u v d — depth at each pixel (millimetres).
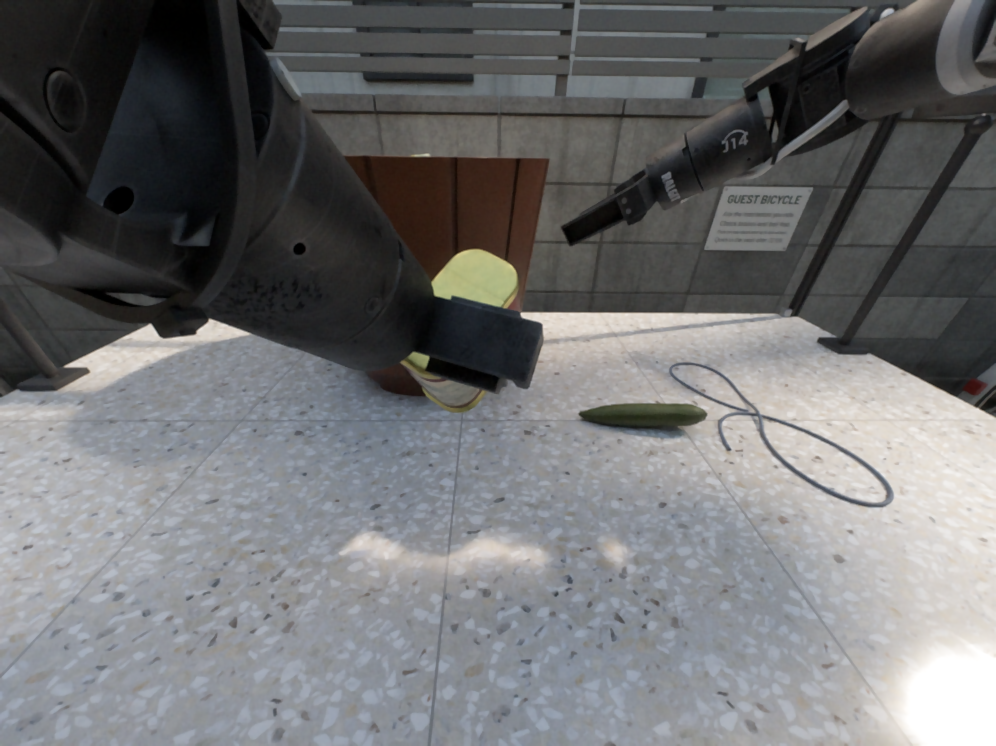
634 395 578
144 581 318
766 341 758
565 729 238
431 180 347
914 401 573
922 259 1368
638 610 302
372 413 530
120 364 645
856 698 254
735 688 258
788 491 413
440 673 264
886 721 244
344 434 489
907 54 203
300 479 420
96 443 468
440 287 231
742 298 1455
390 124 1139
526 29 1041
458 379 153
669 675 264
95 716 241
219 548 345
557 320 844
